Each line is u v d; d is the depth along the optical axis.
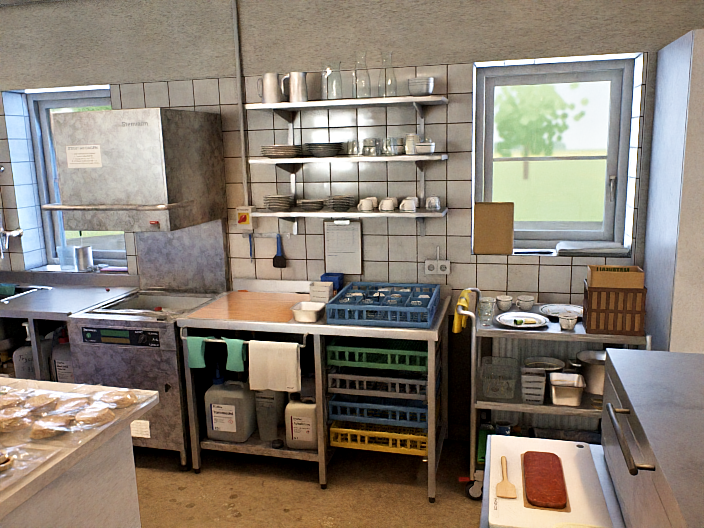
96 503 1.713
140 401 1.892
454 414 3.457
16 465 1.522
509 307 3.012
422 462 3.245
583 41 2.921
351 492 2.981
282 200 3.230
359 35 3.185
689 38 2.332
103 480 1.741
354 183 3.343
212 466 3.262
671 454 1.000
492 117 3.324
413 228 3.308
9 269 4.064
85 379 3.215
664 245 2.634
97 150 2.986
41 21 3.646
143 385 3.127
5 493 1.397
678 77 2.474
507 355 3.218
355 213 3.064
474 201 3.399
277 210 3.259
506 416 3.282
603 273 2.573
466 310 2.833
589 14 2.892
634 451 1.159
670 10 2.804
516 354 3.199
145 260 3.718
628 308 2.575
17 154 3.946
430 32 3.091
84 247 4.056
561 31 2.937
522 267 3.199
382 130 3.248
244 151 3.437
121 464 1.821
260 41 3.327
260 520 2.777
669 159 2.584
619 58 3.060
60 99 3.994
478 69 3.257
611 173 3.225
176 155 3.009
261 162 3.140
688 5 2.782
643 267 3.032
